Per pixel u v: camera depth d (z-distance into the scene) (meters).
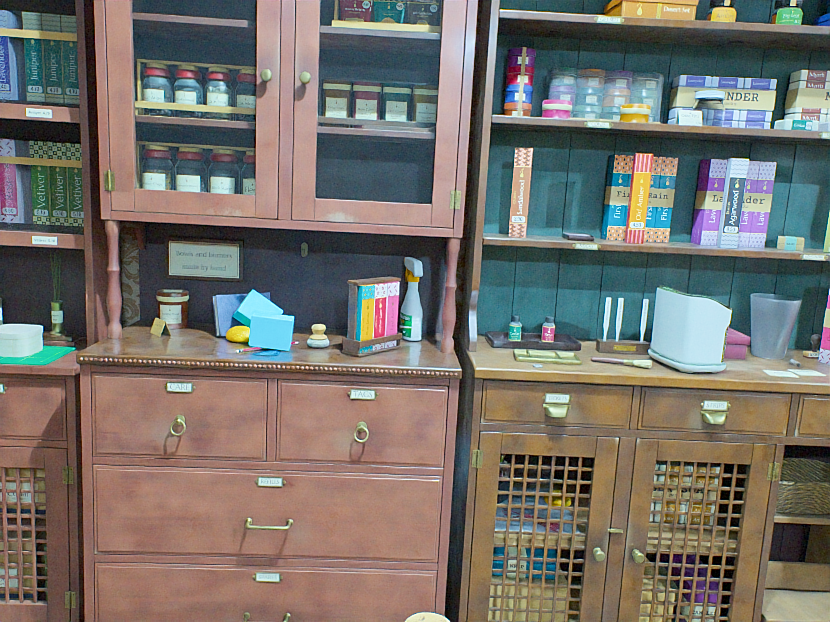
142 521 1.708
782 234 2.042
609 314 1.906
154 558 1.728
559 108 1.783
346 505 1.717
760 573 1.808
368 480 1.708
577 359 1.795
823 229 2.043
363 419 1.681
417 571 1.755
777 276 2.063
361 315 1.712
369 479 1.708
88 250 1.811
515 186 1.850
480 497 1.751
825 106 1.910
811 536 2.149
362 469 1.705
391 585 1.757
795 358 1.972
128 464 1.685
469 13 1.664
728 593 1.828
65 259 1.991
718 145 1.993
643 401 1.721
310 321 2.038
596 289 2.053
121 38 1.651
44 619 1.852
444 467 1.711
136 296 2.038
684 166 2.000
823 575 1.994
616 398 1.715
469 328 1.854
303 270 2.012
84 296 2.010
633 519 1.773
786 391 1.712
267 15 1.651
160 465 1.687
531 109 1.960
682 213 2.022
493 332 2.005
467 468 1.760
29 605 1.844
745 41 1.871
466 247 2.011
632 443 1.739
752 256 1.855
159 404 1.659
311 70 1.675
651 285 2.056
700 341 1.713
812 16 1.941
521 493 1.765
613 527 1.775
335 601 1.760
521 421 1.720
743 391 1.725
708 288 2.063
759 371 1.796
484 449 1.730
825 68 1.966
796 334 2.095
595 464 1.745
